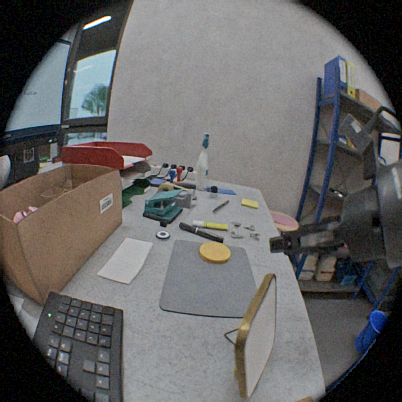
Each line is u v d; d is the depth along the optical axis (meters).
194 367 0.203
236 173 1.604
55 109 0.374
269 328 0.205
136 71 1.432
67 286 0.276
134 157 0.797
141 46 1.339
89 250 0.367
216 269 0.413
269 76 1.298
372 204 0.126
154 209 0.589
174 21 1.219
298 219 1.588
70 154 0.598
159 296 0.321
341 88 0.920
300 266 1.328
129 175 0.772
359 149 0.143
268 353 0.214
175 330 0.260
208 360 0.216
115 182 0.468
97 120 1.748
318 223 0.198
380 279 1.169
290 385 0.168
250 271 0.418
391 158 1.224
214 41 1.260
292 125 1.398
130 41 1.325
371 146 0.133
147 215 0.596
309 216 1.607
